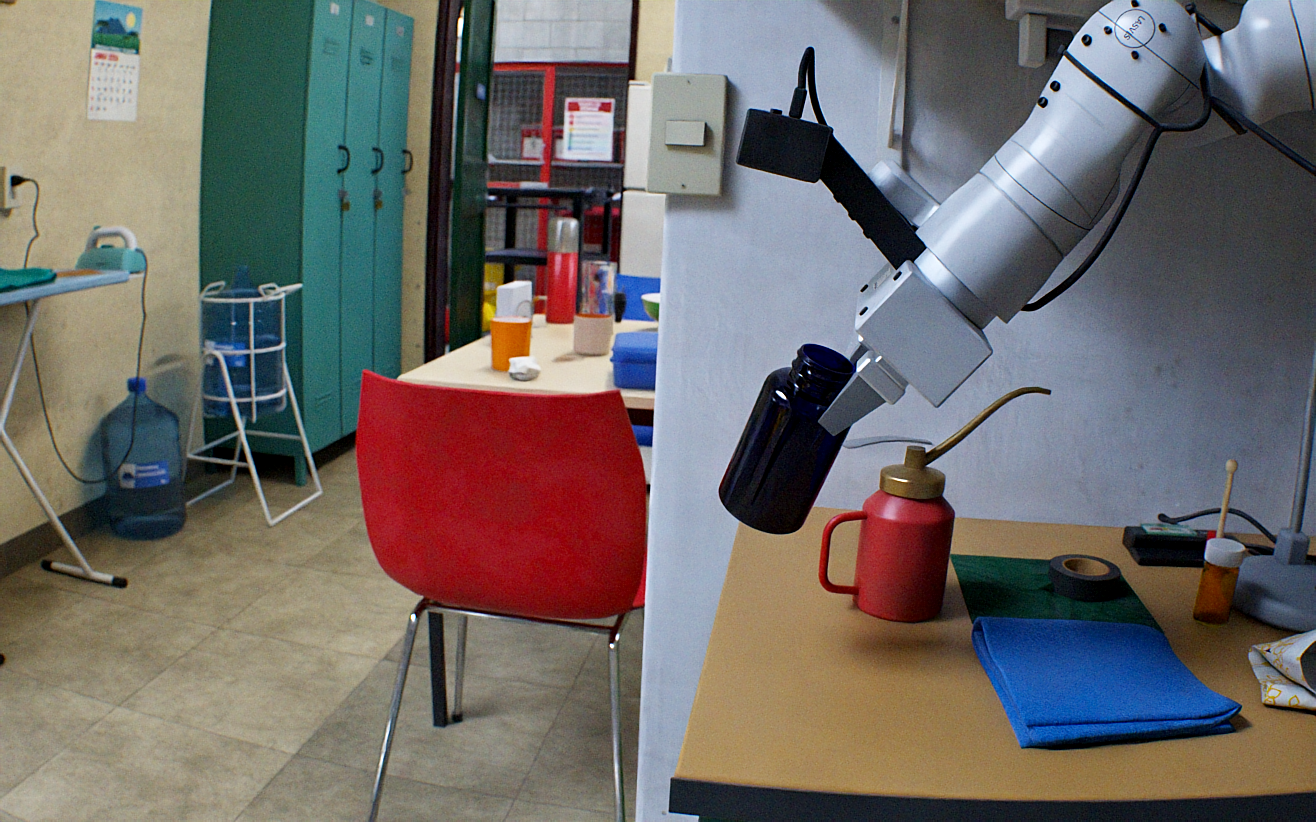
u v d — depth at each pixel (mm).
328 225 3476
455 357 2022
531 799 1751
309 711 1976
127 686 1949
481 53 4750
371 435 1427
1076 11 718
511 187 6118
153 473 2778
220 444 3496
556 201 6502
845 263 943
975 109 897
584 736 1994
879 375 540
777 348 967
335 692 2071
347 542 2979
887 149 909
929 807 493
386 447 1420
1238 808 470
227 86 3229
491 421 1359
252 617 2389
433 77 4112
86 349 2757
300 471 3466
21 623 2141
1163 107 478
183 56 3074
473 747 1914
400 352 4275
